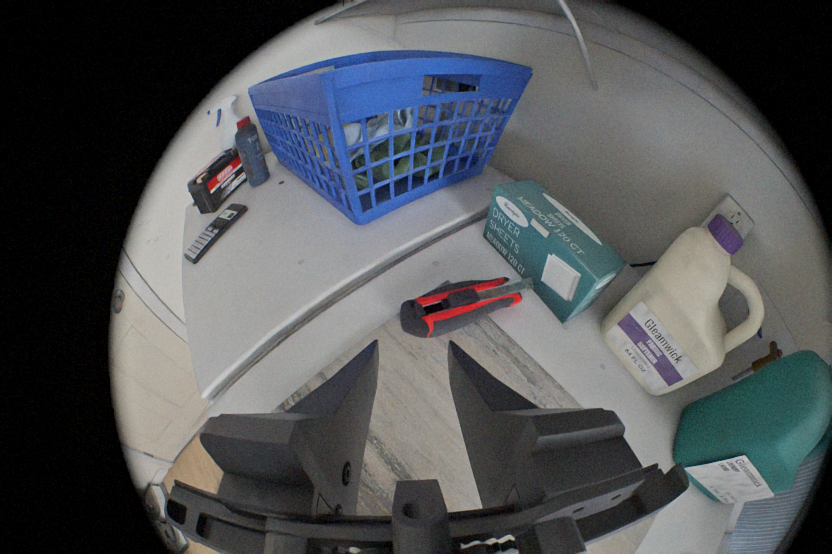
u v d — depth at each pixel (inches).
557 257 11.55
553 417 2.26
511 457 2.62
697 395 13.31
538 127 18.26
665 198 14.98
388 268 14.56
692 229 7.91
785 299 10.41
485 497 3.47
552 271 12.28
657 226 16.95
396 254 14.20
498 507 2.45
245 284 11.38
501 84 11.38
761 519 8.85
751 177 8.36
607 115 13.61
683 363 9.93
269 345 10.87
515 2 6.95
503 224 13.45
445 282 13.34
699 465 9.33
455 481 9.31
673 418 12.25
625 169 15.87
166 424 25.42
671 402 12.70
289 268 12.33
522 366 11.95
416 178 17.39
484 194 17.96
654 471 2.94
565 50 11.01
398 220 15.17
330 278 12.46
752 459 6.63
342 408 2.81
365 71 5.99
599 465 2.13
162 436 24.54
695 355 9.25
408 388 10.62
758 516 9.41
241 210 13.44
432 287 13.21
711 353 8.53
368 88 6.99
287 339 10.62
